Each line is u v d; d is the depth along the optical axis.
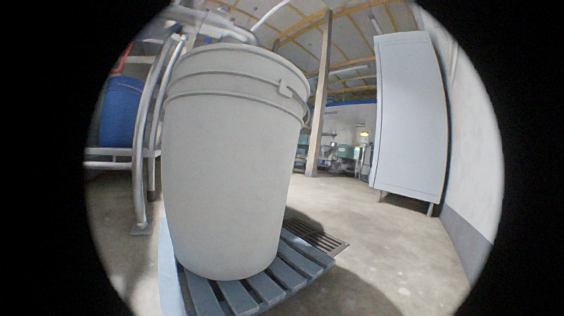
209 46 0.126
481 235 0.189
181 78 0.138
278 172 0.226
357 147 4.132
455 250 0.351
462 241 0.317
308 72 6.525
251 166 0.188
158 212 0.423
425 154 0.903
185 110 0.145
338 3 1.028
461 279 0.184
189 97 0.142
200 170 0.161
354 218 0.777
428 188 0.881
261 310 0.187
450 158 0.788
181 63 0.141
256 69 0.157
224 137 0.162
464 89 0.359
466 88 0.329
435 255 0.358
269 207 0.227
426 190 0.893
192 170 0.159
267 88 0.173
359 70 5.344
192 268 0.187
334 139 5.371
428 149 0.881
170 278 0.156
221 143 0.162
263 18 1.781
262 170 0.200
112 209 0.278
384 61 1.077
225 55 0.137
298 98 0.215
